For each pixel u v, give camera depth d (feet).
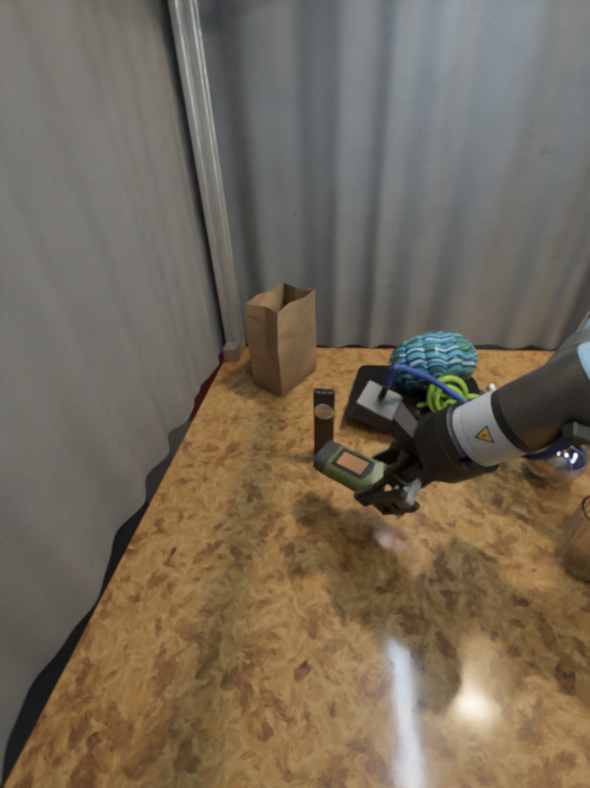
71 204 1.348
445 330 3.004
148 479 5.125
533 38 1.972
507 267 2.729
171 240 2.192
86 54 1.396
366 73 2.149
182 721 1.175
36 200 1.238
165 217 2.107
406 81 2.147
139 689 1.248
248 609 1.445
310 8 2.019
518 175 2.368
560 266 2.687
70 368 1.355
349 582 1.516
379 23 2.021
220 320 3.071
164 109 2.022
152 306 1.947
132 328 1.854
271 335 2.367
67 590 1.348
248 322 2.427
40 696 1.576
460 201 2.491
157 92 1.943
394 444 1.530
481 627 1.361
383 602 1.447
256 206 2.592
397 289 2.878
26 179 1.197
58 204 1.306
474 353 2.216
